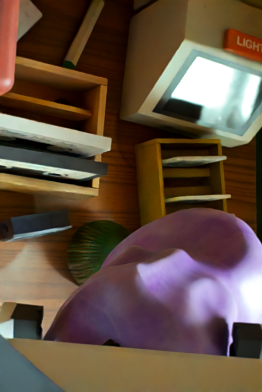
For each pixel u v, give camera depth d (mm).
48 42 588
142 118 602
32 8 571
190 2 549
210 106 598
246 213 671
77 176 537
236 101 600
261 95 601
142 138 623
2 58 357
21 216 531
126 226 606
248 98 601
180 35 549
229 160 668
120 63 621
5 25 360
